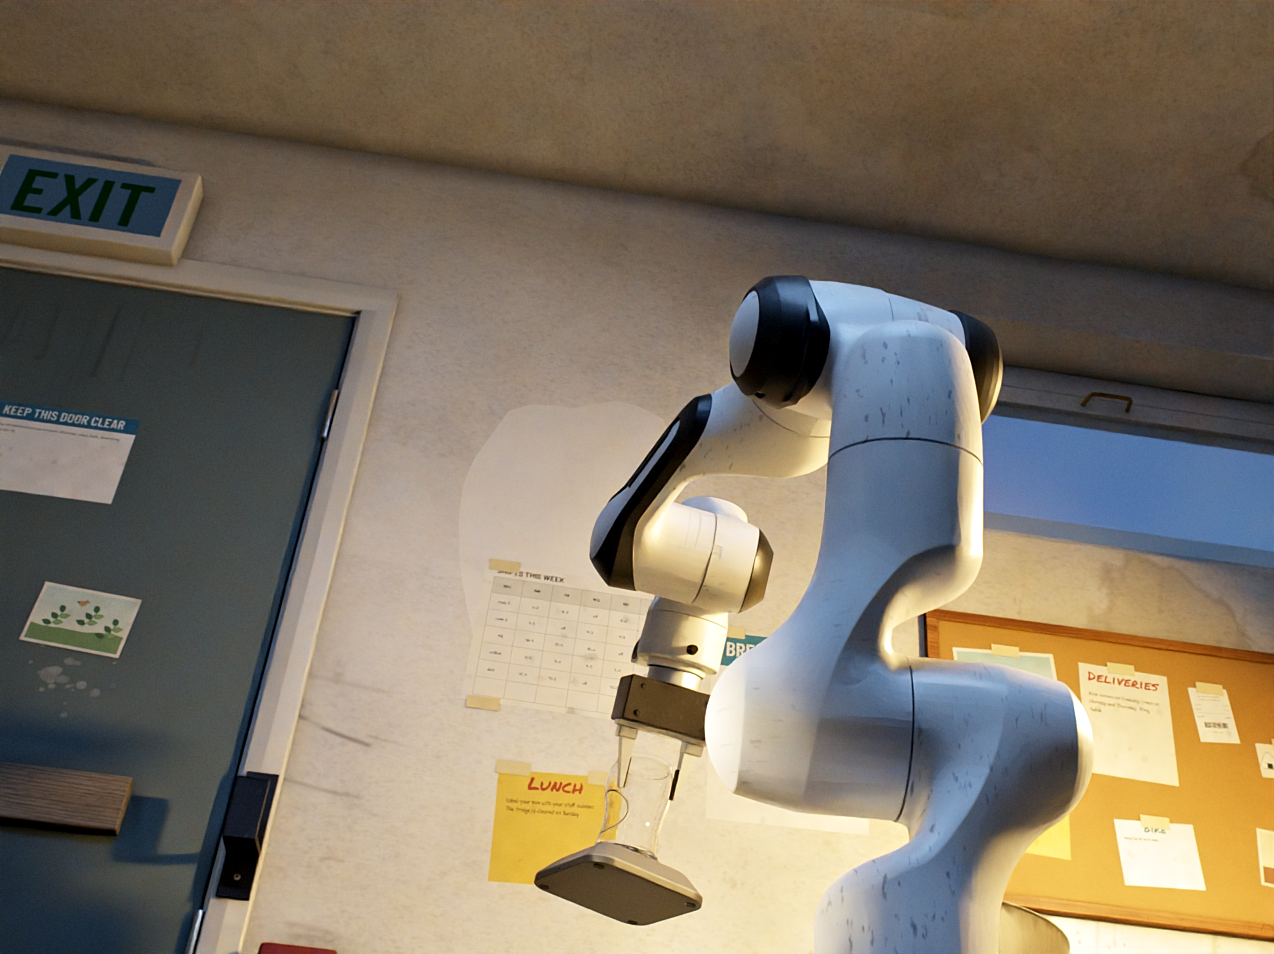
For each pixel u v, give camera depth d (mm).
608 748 1954
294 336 2289
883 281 2537
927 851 889
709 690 2026
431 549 2095
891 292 2524
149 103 2491
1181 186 2484
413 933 1776
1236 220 2535
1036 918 1428
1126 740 2057
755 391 1143
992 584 2196
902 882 876
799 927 1847
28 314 2242
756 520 2204
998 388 1164
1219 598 2240
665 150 2497
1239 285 2658
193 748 1876
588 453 2233
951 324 1157
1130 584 2232
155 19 2352
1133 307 2586
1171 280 2640
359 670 1970
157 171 2381
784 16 2269
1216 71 2296
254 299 2318
